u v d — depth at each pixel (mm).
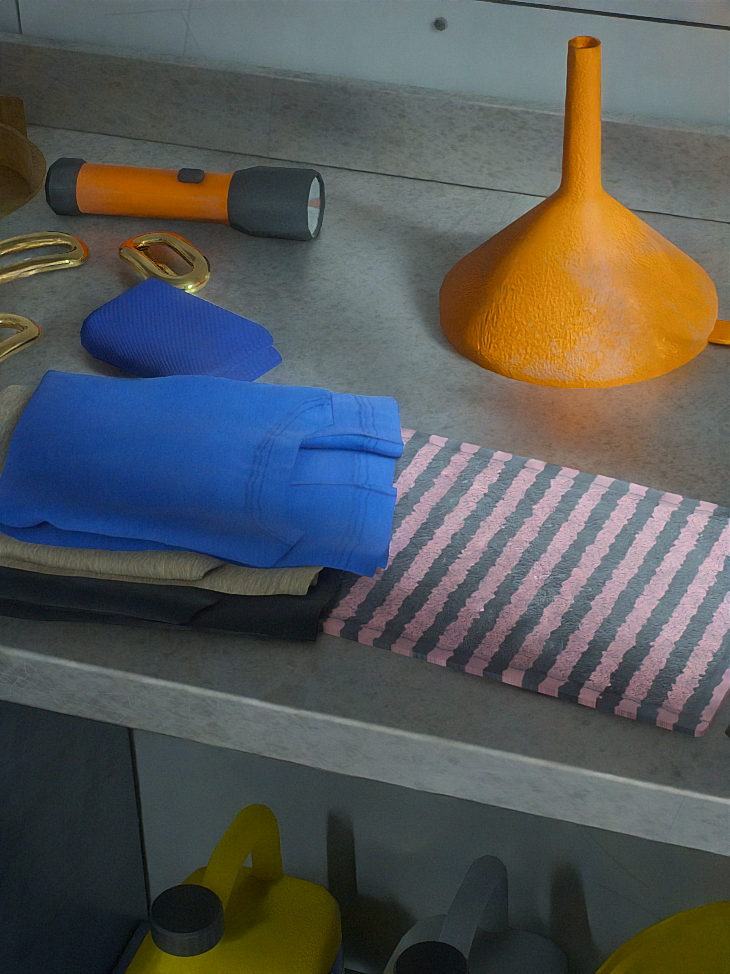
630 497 1308
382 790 1959
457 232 1554
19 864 1838
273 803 2009
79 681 1219
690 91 1532
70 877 1938
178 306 1432
